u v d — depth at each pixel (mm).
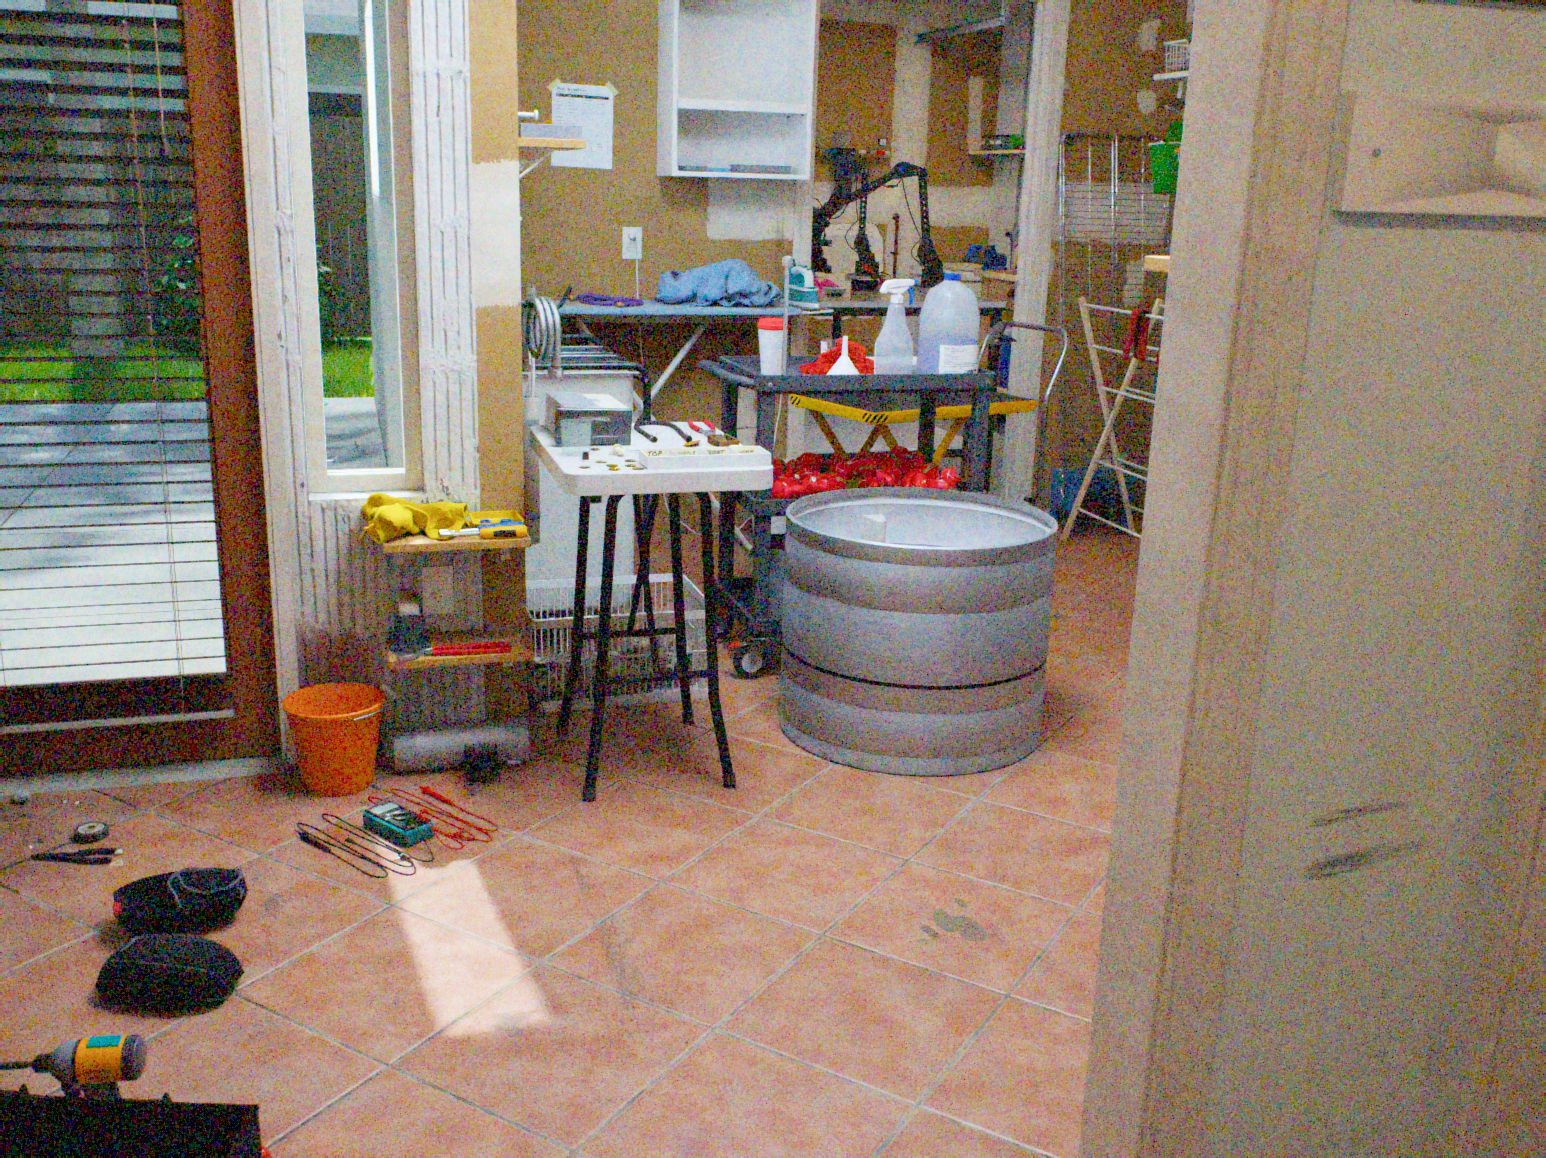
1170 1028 1561
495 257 3077
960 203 9186
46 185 2818
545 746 3390
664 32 4879
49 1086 2082
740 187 5200
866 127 8879
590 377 3861
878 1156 1985
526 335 3253
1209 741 1470
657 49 4990
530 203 5005
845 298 6030
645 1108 2074
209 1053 2172
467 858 2820
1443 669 1553
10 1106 1618
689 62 5026
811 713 3369
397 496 3158
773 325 3852
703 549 3065
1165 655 1504
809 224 5300
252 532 3118
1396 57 1339
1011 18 8846
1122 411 5896
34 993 2315
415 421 3189
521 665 3337
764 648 3874
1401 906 1628
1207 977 1550
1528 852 1616
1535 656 1586
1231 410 1380
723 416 4054
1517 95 1388
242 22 2820
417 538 3039
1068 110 5482
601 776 3229
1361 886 1603
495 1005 2321
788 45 5109
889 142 8946
